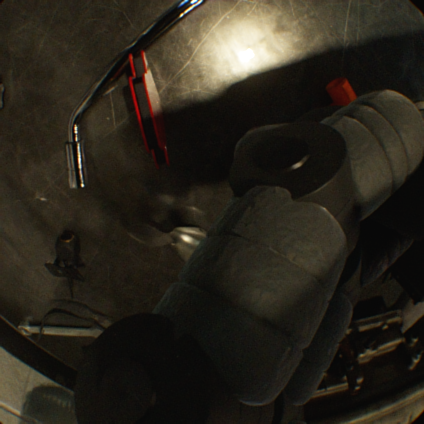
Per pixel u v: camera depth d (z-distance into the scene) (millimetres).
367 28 231
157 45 241
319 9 222
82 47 229
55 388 467
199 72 262
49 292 406
